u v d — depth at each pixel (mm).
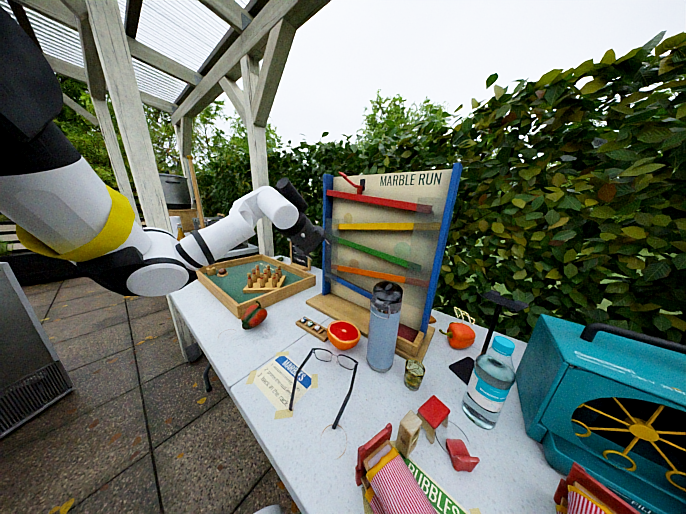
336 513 273
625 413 319
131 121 868
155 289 315
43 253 228
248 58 1182
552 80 557
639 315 588
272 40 1005
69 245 234
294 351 562
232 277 1025
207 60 1601
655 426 374
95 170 8273
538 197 598
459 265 825
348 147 1044
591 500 244
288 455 332
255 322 624
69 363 1273
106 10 758
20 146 176
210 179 2718
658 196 537
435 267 525
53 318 1712
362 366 521
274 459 328
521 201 632
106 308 1894
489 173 747
